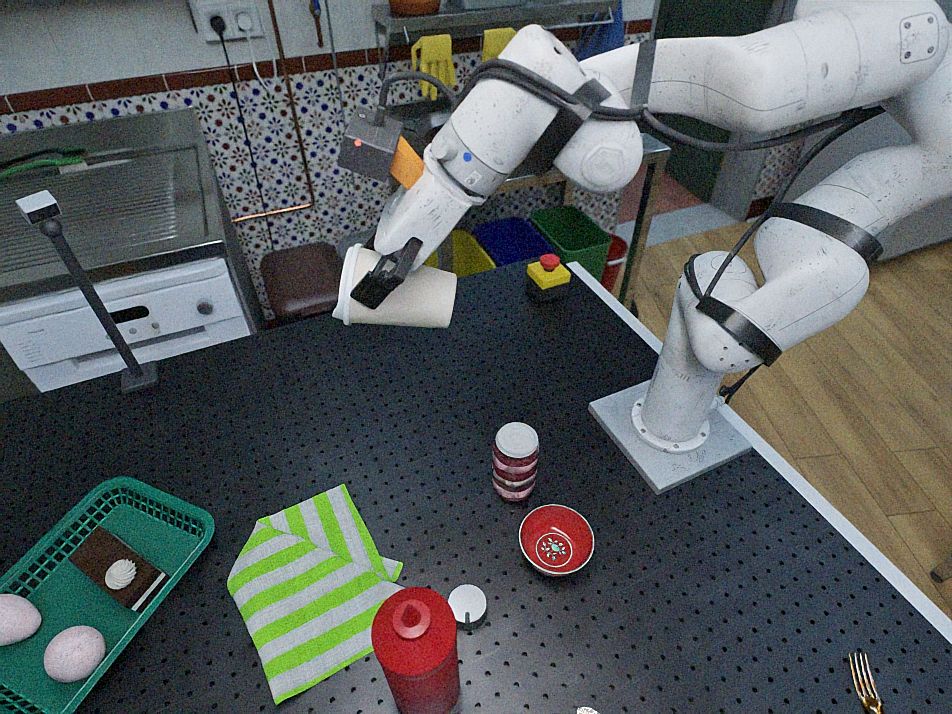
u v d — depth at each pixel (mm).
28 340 1190
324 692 629
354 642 668
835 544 764
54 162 1518
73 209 1380
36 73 1432
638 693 630
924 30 421
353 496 824
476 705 630
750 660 655
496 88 447
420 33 1761
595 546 763
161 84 1557
